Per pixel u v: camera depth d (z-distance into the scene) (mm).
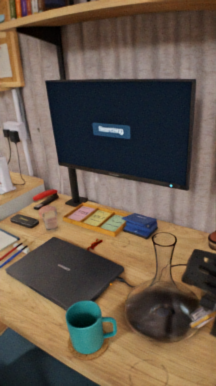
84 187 1362
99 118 936
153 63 946
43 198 1324
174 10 791
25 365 904
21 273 892
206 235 1048
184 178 857
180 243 1015
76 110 975
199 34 825
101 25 973
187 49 861
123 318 745
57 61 1141
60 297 794
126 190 1225
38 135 1407
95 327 618
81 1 968
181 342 670
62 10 769
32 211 1293
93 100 919
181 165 845
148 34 914
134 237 1064
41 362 915
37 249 998
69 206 1314
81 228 1141
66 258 944
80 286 826
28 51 1199
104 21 966
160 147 858
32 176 1554
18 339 1000
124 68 1002
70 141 1051
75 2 998
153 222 1063
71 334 630
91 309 681
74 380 854
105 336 666
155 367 617
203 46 827
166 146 846
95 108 928
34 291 850
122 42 963
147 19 892
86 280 847
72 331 618
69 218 1174
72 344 659
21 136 1404
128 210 1270
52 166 1438
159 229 1101
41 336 708
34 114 1360
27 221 1180
